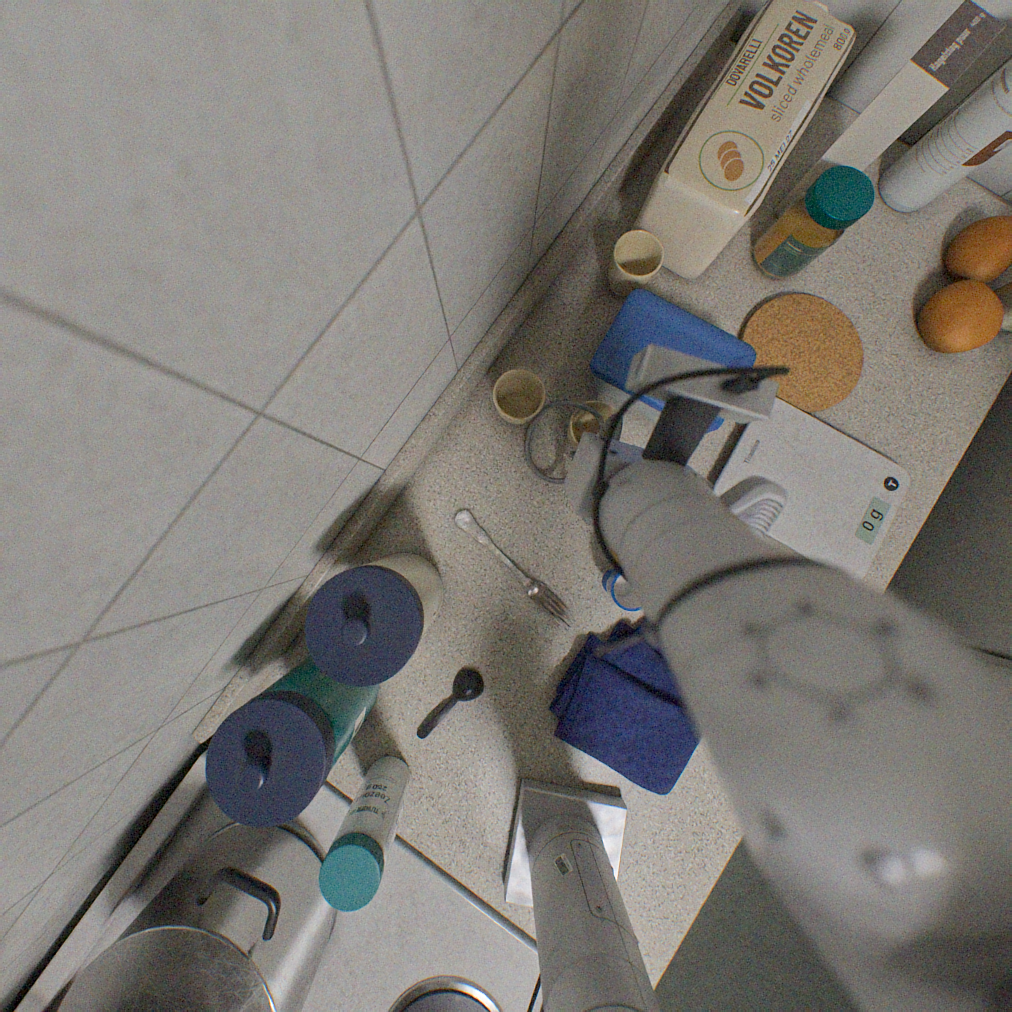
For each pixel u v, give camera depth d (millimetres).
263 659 411
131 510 168
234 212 131
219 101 109
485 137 226
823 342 500
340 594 327
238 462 209
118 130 96
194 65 101
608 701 432
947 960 78
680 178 405
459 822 449
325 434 271
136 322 125
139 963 315
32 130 85
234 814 309
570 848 386
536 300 498
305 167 143
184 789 422
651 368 227
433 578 434
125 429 143
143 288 121
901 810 68
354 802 388
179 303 133
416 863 442
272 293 163
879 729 74
